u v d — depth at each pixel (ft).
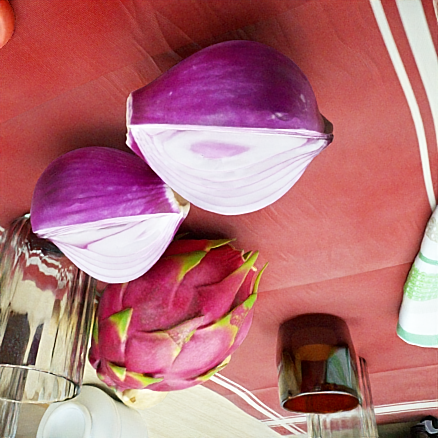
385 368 1.784
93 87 0.790
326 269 1.234
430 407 2.160
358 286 1.302
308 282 1.288
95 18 0.694
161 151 0.679
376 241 1.133
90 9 0.683
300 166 0.714
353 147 0.892
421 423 2.233
